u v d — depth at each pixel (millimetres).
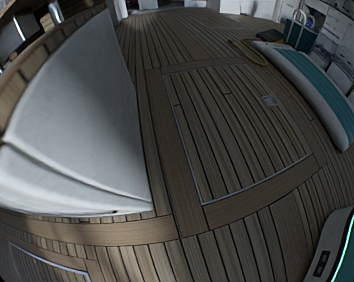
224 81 662
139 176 353
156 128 534
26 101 60
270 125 518
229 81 662
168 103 597
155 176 440
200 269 277
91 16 182
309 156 430
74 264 249
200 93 620
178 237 338
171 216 373
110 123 245
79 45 146
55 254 251
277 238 297
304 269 190
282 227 313
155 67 750
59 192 80
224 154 468
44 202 77
